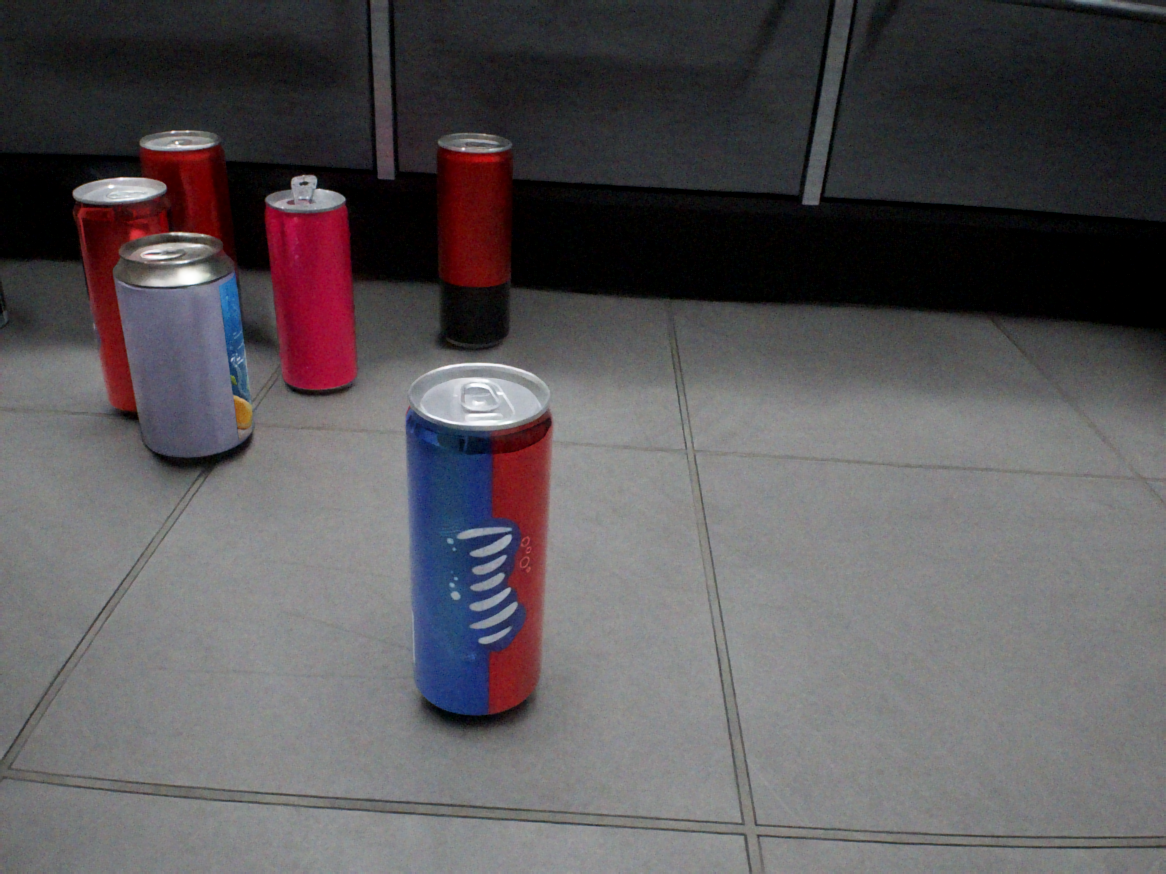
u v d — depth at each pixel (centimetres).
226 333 56.4
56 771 38.1
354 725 41.3
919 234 87.3
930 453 65.5
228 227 69.7
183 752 39.5
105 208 56.7
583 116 77.7
